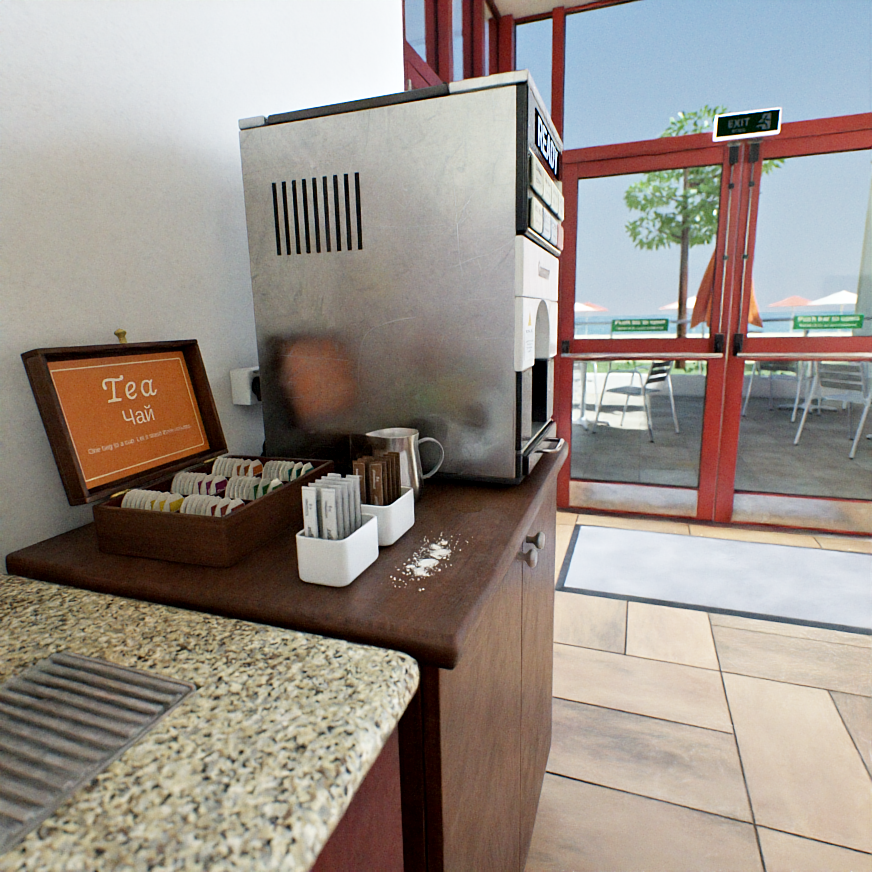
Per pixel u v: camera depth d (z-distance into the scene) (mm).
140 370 842
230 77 1056
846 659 1913
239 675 456
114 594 648
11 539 722
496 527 765
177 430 891
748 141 2762
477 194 840
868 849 1238
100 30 804
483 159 827
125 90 847
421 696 549
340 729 393
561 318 3237
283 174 943
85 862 299
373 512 698
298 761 365
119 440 787
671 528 3117
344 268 939
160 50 904
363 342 954
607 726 1627
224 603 591
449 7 2153
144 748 379
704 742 1558
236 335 1106
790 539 2929
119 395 800
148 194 895
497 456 911
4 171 693
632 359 3150
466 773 648
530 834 1159
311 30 1297
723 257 2881
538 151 885
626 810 1350
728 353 2977
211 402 943
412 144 859
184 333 979
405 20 1783
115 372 800
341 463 1017
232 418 1106
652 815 1335
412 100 1868
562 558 2763
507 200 827
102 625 537
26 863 300
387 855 486
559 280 3179
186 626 532
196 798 338
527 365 904
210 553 657
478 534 741
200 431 939
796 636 2055
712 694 1753
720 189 2858
